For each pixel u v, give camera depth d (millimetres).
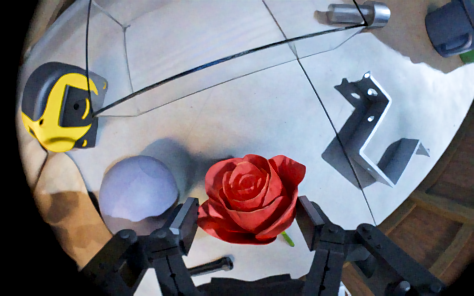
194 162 128
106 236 93
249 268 125
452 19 141
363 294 540
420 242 643
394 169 144
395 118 164
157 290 102
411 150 140
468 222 459
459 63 208
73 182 96
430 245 570
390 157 159
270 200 90
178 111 130
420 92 175
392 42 173
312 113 148
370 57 164
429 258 496
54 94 60
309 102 148
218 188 108
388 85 166
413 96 172
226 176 105
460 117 194
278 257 130
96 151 112
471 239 368
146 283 101
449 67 197
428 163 170
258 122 140
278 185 100
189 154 128
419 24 190
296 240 135
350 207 146
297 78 148
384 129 160
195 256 118
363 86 150
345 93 155
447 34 158
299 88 148
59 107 66
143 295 95
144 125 124
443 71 191
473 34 120
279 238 133
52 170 78
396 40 175
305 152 144
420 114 172
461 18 126
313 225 78
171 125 128
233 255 124
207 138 132
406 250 661
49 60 102
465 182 739
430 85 181
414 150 137
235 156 134
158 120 126
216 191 107
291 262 132
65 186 85
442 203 716
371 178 153
